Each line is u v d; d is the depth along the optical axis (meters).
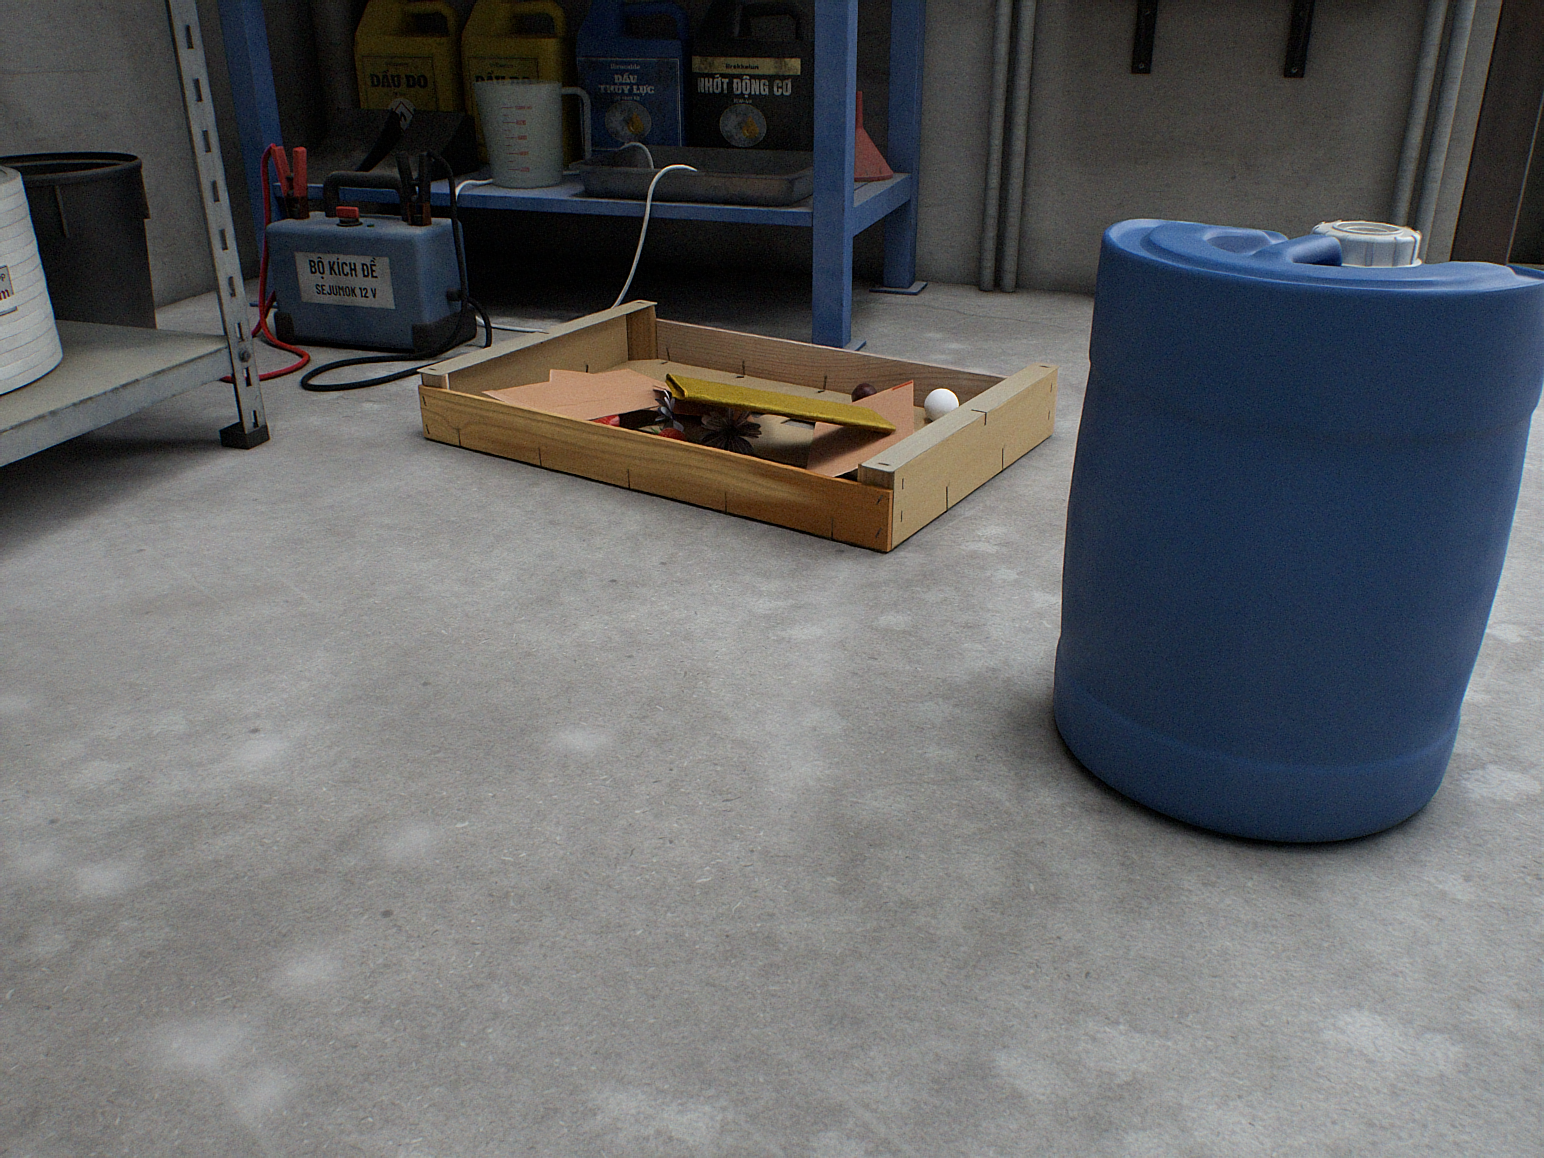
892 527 1.190
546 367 1.629
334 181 1.816
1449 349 0.661
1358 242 0.779
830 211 1.737
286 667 1.007
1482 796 0.845
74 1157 0.590
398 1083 0.630
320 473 1.393
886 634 1.054
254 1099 0.621
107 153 1.734
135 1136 0.601
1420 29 1.849
